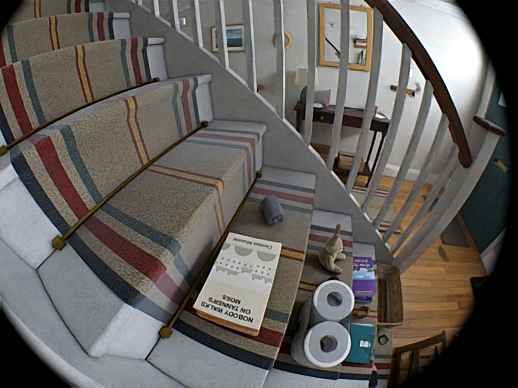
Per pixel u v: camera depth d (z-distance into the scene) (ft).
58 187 0.852
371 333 1.444
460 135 1.193
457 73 2.959
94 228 0.995
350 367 1.184
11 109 0.746
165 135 1.789
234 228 1.801
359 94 5.285
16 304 0.252
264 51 5.817
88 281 0.687
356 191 5.766
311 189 2.188
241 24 5.420
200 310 0.917
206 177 1.414
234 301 0.954
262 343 0.894
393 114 1.629
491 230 2.066
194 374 0.717
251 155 2.119
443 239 3.283
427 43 3.127
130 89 1.925
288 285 1.252
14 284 0.329
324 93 5.832
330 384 0.823
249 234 1.725
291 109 6.687
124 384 0.343
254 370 0.742
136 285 0.699
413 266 3.066
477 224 2.754
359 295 1.925
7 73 0.601
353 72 4.978
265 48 5.738
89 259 0.790
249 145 1.840
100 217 1.084
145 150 1.577
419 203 4.732
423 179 1.756
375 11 1.108
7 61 0.781
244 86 2.188
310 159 2.381
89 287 0.659
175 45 2.171
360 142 1.970
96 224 1.026
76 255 0.815
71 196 0.950
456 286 2.062
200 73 2.301
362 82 5.016
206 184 1.341
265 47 5.716
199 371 0.738
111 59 1.574
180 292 1.131
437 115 4.113
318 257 1.994
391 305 2.007
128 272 0.754
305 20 4.642
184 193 1.270
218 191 1.341
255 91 2.217
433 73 1.095
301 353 0.866
